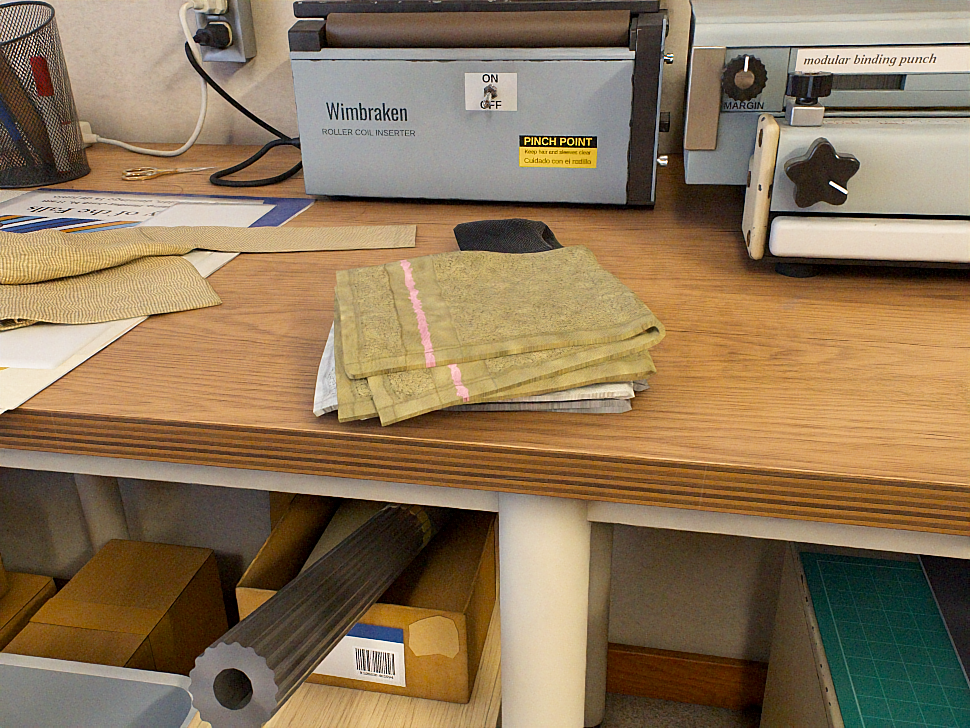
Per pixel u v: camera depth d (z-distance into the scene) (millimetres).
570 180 851
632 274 696
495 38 824
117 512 1439
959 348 556
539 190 861
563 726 605
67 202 930
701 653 1441
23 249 668
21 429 516
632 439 460
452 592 854
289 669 504
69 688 895
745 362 543
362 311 508
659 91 802
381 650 722
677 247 757
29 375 545
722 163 716
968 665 813
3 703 920
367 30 843
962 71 657
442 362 464
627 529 1366
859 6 727
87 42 1199
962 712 770
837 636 854
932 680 803
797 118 631
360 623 715
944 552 508
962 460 436
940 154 612
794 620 962
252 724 490
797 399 498
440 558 902
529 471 462
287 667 504
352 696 744
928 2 741
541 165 850
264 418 490
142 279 693
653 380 523
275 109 1187
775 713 1048
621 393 477
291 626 529
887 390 506
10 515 1608
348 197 928
